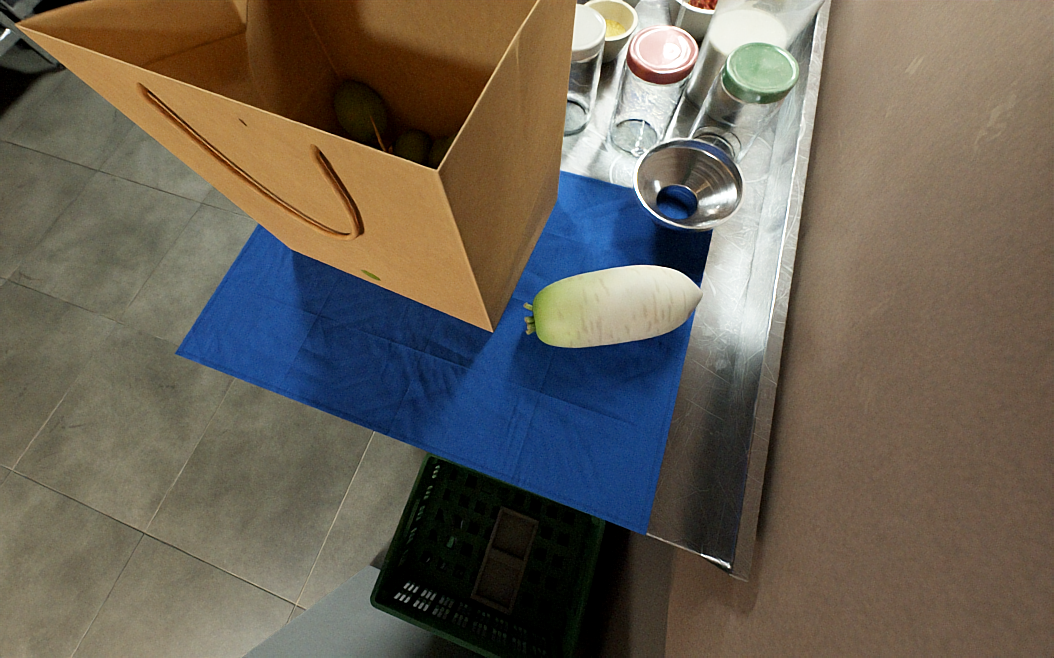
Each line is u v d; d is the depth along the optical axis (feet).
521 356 1.455
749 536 1.066
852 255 1.141
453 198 0.701
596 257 1.578
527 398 1.403
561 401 1.396
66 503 4.060
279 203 1.075
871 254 1.064
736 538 1.067
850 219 1.204
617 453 1.331
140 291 4.846
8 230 5.224
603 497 1.288
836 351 1.078
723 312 1.485
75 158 5.593
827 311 1.172
